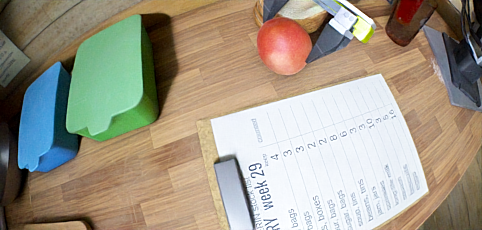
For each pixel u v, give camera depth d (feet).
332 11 0.709
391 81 0.935
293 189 0.770
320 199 0.742
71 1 0.807
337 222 0.696
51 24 0.842
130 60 0.816
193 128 0.921
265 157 0.830
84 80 0.809
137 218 0.774
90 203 0.803
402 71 0.955
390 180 0.729
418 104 0.867
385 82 0.917
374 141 0.807
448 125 0.792
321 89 0.927
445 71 0.901
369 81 0.926
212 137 0.884
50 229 0.683
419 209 0.659
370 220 0.676
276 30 0.792
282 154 0.829
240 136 0.872
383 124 0.832
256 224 0.728
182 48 1.113
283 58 0.820
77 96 0.777
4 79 0.823
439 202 0.643
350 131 0.838
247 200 0.769
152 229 0.753
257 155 0.836
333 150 0.814
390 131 0.815
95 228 0.751
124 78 0.780
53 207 0.789
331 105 0.893
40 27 0.791
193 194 0.808
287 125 0.874
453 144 0.744
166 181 0.835
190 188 0.818
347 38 0.677
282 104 0.913
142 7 1.062
